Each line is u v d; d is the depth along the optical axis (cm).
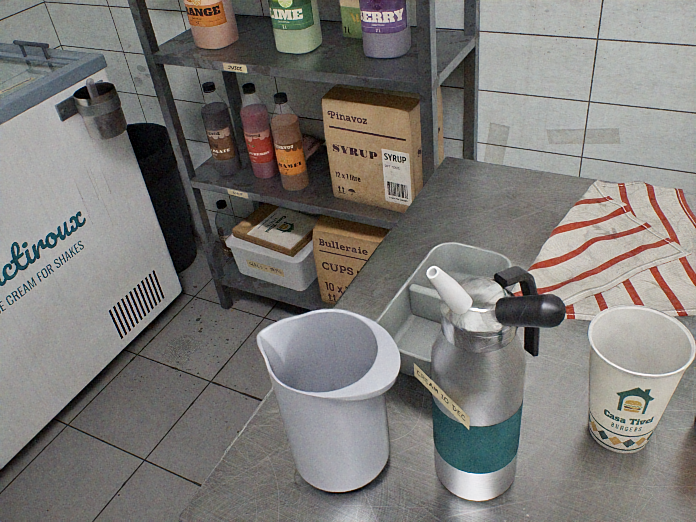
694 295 80.7
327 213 171.2
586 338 77.0
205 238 202.8
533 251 90.9
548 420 68.5
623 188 100.4
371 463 62.0
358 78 141.7
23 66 182.2
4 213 156.0
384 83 139.4
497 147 171.6
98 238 183.8
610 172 161.0
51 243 169.9
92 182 177.6
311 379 66.8
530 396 71.2
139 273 201.5
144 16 161.2
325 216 185.5
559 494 61.8
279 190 179.9
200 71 204.7
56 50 178.3
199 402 190.2
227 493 65.6
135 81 221.4
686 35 135.1
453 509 61.7
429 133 141.4
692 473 62.1
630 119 150.9
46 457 180.3
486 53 157.6
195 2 157.0
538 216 97.2
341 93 157.1
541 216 97.2
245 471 67.4
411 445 67.8
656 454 64.0
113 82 226.9
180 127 181.2
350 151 161.8
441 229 97.2
